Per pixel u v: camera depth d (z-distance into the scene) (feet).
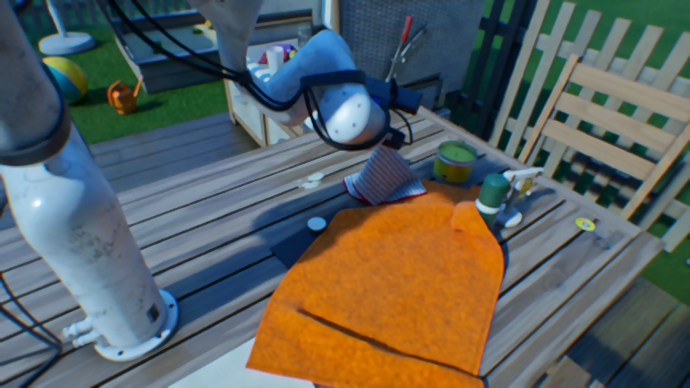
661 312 4.957
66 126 1.207
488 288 2.218
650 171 3.812
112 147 7.445
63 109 1.198
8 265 2.225
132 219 2.563
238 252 2.373
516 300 2.174
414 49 4.880
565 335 2.012
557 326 2.053
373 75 4.815
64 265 1.400
